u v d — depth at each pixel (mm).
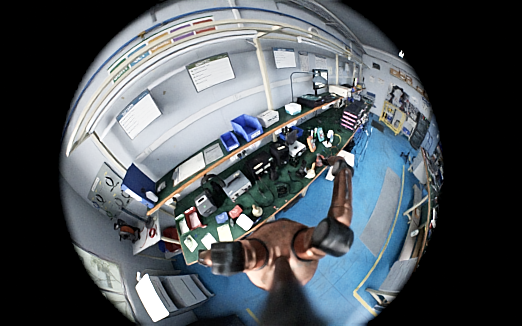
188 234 842
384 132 1739
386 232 657
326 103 1044
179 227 899
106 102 155
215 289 903
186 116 746
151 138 661
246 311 643
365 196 1158
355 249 798
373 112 2442
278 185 967
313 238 273
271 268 334
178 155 895
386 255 444
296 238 371
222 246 276
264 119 846
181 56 417
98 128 261
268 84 816
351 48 815
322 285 680
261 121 895
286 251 363
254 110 1050
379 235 709
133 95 381
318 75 649
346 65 1068
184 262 1201
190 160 873
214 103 793
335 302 421
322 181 1573
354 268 638
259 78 843
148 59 189
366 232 853
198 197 944
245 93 870
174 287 551
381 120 2093
